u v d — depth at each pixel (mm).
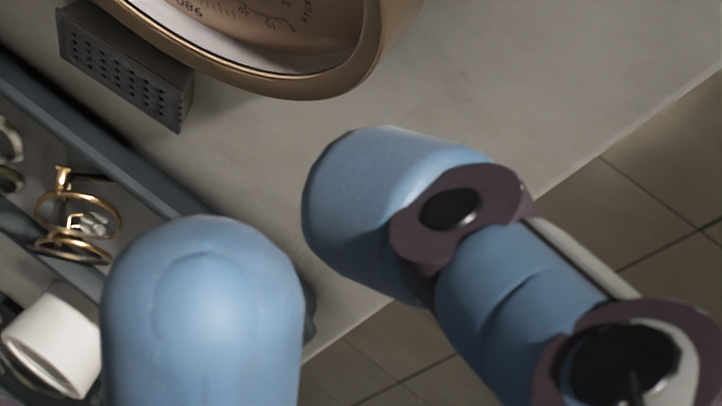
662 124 1747
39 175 583
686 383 106
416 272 139
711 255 1911
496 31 295
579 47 281
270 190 445
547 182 331
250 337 120
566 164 319
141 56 407
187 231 125
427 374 2994
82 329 705
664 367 107
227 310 119
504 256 130
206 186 480
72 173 537
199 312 118
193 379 120
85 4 416
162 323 119
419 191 147
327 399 3617
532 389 114
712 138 1704
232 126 425
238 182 458
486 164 145
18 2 457
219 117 426
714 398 104
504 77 307
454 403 3028
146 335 120
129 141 494
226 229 126
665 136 1763
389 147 154
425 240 140
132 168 486
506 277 127
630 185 1904
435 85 329
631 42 269
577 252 129
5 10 471
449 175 146
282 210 452
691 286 2009
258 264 123
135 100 427
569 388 112
